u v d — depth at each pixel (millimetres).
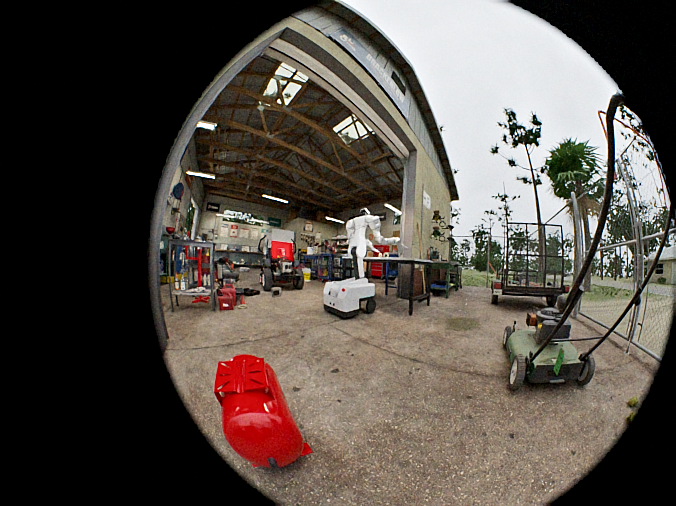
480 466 221
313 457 201
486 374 801
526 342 822
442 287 3525
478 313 2206
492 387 669
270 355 682
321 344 1042
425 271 3598
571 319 1445
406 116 2475
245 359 285
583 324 1172
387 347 1173
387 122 2248
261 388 230
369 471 217
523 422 365
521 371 571
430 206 3941
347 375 754
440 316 2074
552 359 566
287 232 5541
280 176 5853
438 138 4090
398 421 479
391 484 175
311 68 742
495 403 540
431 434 410
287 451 129
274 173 5475
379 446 337
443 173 5078
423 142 3415
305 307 1856
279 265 2437
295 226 6635
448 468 240
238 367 227
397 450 327
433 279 4352
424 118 3443
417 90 2674
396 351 1121
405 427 447
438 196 4579
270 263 2380
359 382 714
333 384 648
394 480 193
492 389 652
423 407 572
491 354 1041
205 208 2691
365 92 1514
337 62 843
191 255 1969
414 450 331
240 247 5162
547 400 430
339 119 3611
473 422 450
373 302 2086
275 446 111
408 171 3160
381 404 574
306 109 2673
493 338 1327
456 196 6434
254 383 212
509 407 487
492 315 2077
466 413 512
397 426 450
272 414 176
